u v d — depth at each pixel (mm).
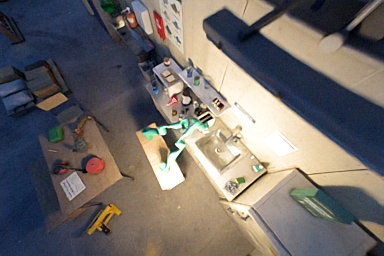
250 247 2428
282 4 638
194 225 2552
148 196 2749
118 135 3247
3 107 3633
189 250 2437
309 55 907
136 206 2698
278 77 559
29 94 3520
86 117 2535
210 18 706
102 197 2786
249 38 644
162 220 2598
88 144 2415
